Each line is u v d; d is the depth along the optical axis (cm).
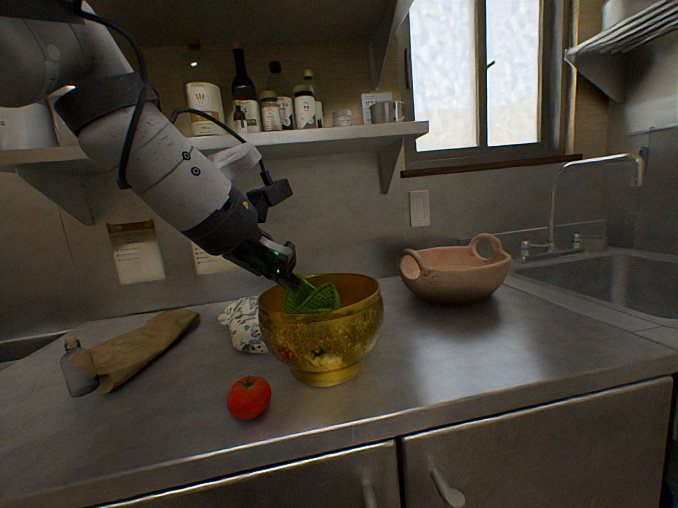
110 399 46.3
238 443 34.8
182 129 82.3
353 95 88.1
